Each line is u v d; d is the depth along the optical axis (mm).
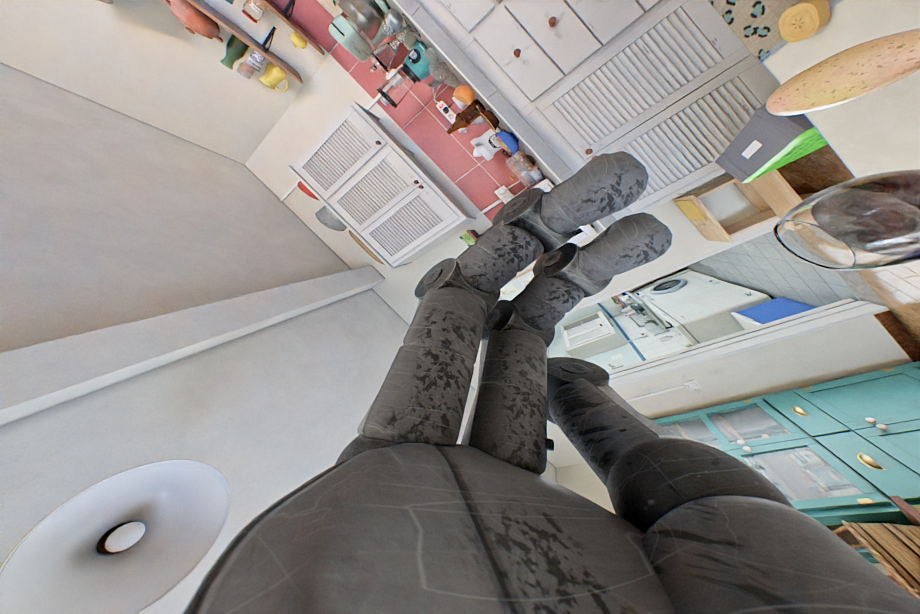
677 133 1188
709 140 1170
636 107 1193
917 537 1029
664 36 1094
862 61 223
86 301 1108
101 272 1205
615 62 1160
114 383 1012
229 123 2115
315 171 1933
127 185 1550
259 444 1195
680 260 1805
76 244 1208
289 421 1336
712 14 1034
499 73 1292
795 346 1805
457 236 2152
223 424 1154
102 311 1122
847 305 1760
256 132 2233
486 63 1292
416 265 2339
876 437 1392
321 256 2339
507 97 1318
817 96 249
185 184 1838
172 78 1785
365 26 1466
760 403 1852
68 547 585
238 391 1270
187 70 1773
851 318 1672
